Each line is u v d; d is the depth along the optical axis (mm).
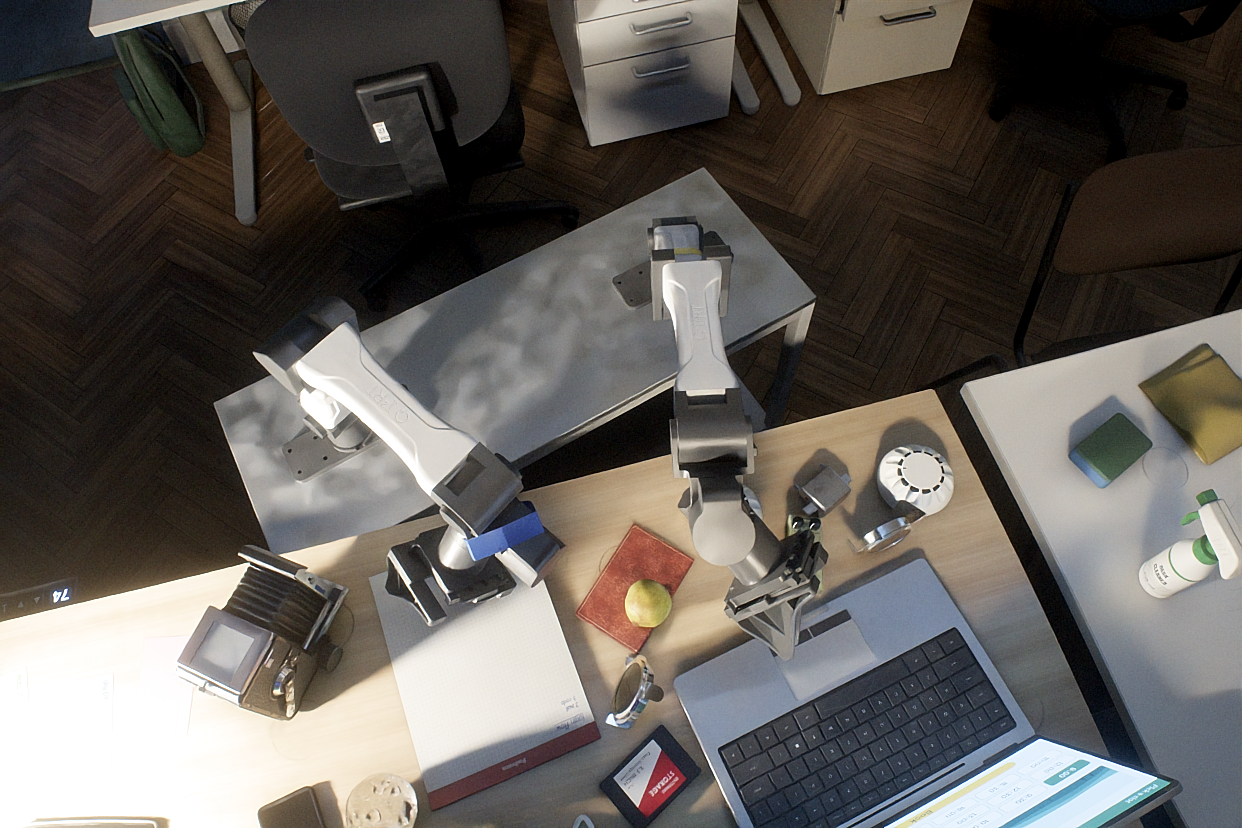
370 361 818
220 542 1910
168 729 1011
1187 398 1170
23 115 2662
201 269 2303
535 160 2449
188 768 988
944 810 873
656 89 2296
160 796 973
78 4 2940
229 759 992
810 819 921
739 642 1036
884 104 2497
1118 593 1052
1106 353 1224
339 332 816
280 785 976
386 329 1335
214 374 2134
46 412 2101
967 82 2529
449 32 1455
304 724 1010
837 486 1099
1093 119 2436
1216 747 955
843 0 2219
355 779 977
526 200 2250
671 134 2477
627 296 1334
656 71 2198
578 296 1351
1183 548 972
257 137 2546
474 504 804
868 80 2472
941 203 2302
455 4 1396
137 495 1977
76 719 1019
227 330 2199
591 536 1111
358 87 1478
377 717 1011
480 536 843
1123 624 1032
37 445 2055
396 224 2352
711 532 741
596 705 1007
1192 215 1385
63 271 2327
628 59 2186
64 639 1071
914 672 994
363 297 2232
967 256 2211
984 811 830
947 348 2076
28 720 1021
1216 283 2136
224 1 1751
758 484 1137
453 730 994
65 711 1025
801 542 838
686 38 2175
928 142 2415
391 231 2341
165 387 2121
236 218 2389
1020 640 1021
